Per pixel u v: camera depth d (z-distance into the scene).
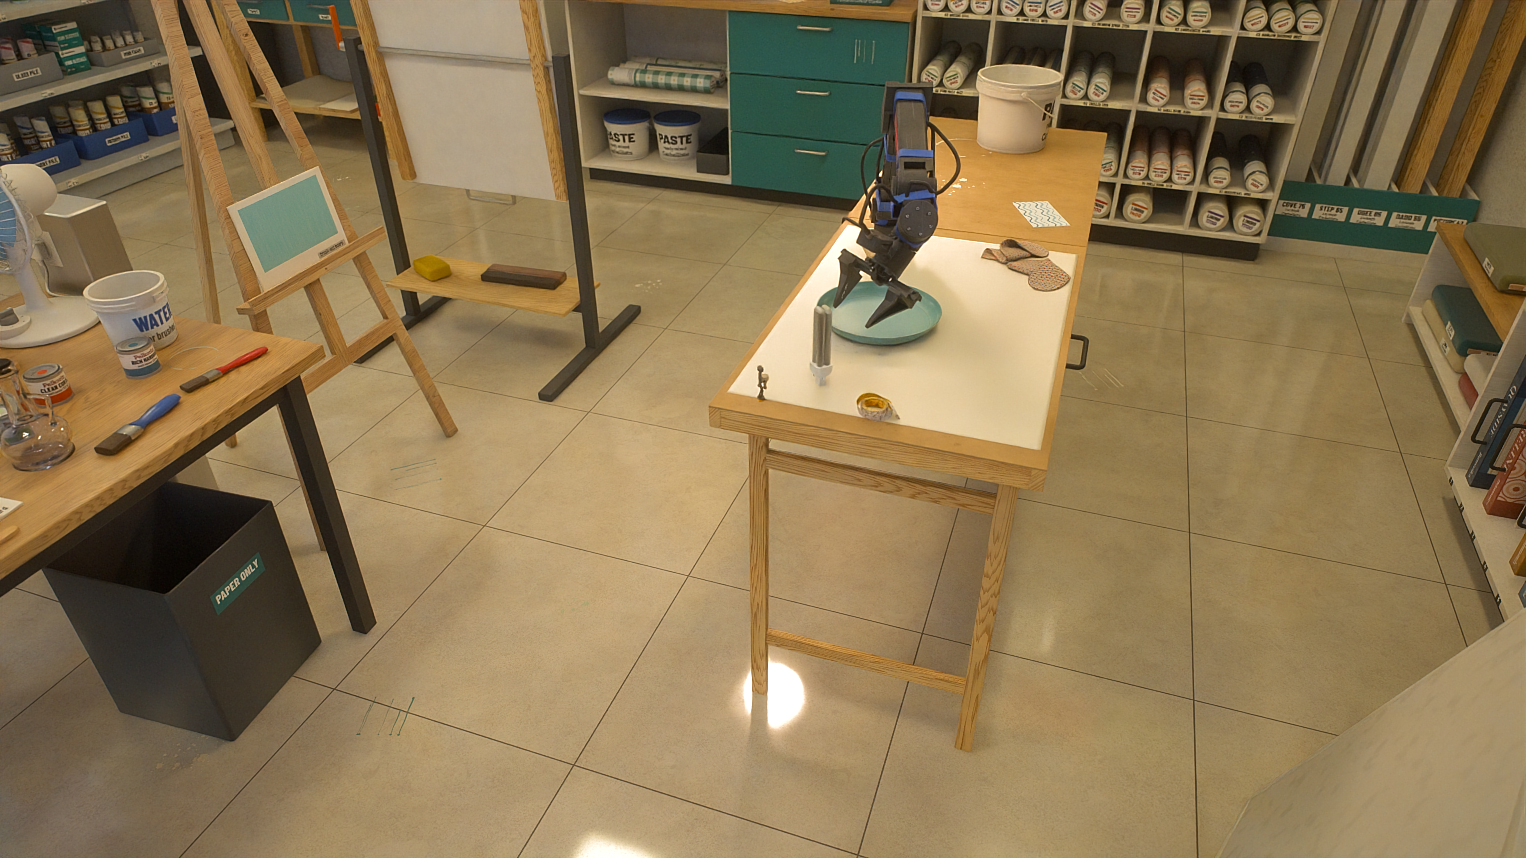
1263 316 3.625
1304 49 3.783
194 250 4.180
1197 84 3.792
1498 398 2.471
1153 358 3.365
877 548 2.538
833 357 1.773
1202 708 2.097
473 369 3.322
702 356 3.390
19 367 1.845
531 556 2.518
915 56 4.016
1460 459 2.644
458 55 2.965
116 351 1.787
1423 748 1.275
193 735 2.048
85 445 1.633
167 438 1.650
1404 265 3.991
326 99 5.341
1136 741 2.026
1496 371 2.495
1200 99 3.756
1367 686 2.146
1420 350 3.404
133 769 1.978
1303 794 1.543
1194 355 3.382
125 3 5.113
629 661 2.216
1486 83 3.756
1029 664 2.203
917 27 3.954
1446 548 2.529
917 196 1.612
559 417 3.068
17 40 4.435
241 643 2.009
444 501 2.712
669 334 3.526
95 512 1.523
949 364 1.749
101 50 4.770
